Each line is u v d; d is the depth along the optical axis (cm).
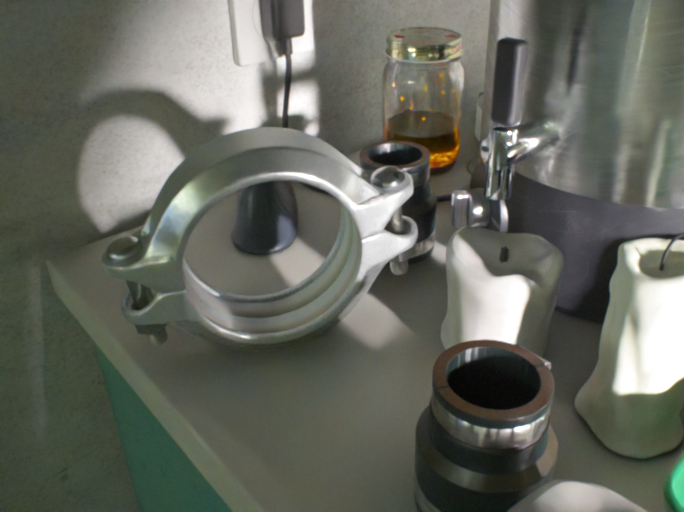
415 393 43.2
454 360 33.5
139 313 42.7
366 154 54.4
